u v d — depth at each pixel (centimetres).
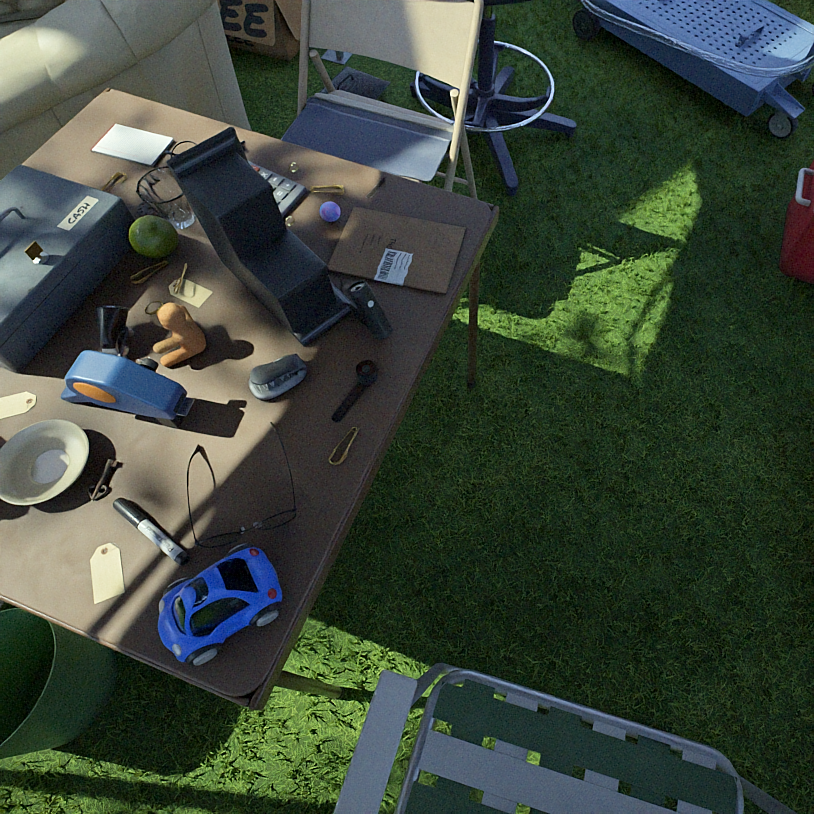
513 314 188.5
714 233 211.9
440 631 142.1
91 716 128.0
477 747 98.0
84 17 133.6
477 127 202.1
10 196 101.1
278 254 94.6
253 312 102.6
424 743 98.1
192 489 86.9
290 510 82.3
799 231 193.3
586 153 227.7
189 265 106.8
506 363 180.4
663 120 240.0
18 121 140.5
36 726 110.8
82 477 86.8
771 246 208.4
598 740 99.4
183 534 83.7
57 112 147.0
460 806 94.1
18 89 134.4
